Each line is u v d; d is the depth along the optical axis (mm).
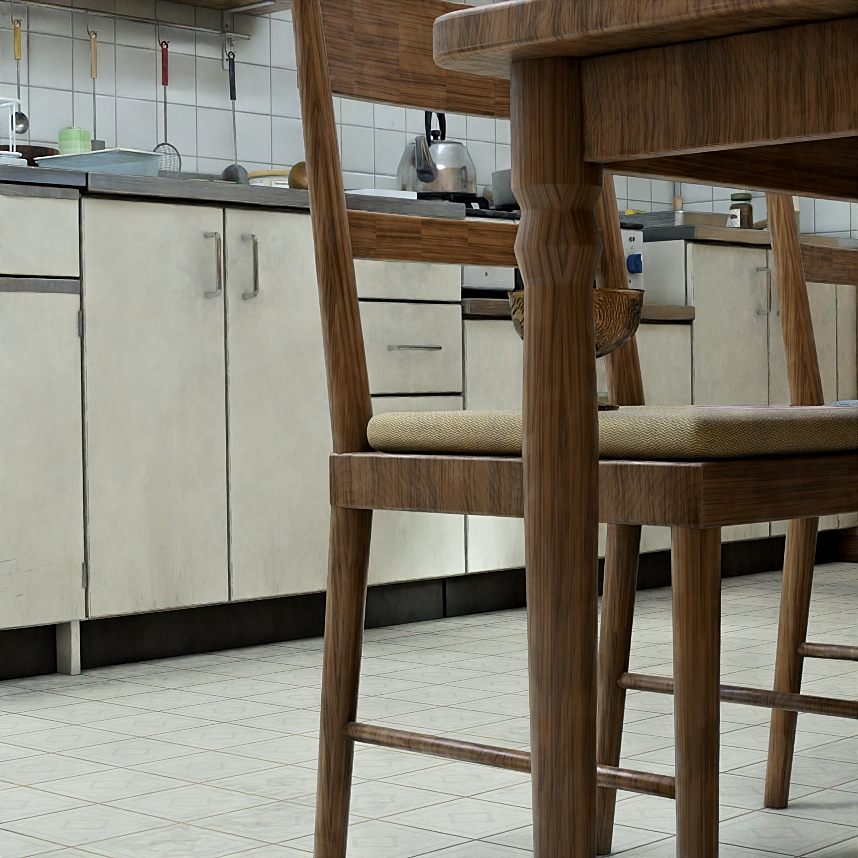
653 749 2517
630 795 2238
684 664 1395
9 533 3116
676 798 1410
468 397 3920
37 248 3153
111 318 3262
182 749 2559
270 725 2734
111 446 3263
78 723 2766
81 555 3220
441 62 1349
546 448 1341
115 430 3269
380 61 1766
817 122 1204
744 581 4605
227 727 2722
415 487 1583
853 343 5009
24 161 3229
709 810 1397
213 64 4171
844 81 1190
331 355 1655
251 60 4250
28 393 3142
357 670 1672
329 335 1656
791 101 1217
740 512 1408
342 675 1665
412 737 1611
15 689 3086
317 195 1667
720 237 4546
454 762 2449
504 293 4094
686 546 1390
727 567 4705
